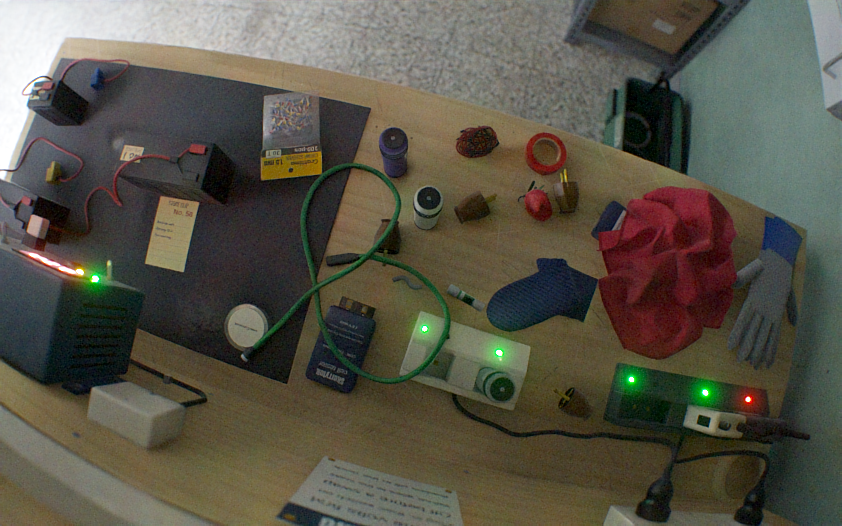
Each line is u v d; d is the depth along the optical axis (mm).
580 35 1590
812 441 590
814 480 546
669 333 657
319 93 717
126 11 1693
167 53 730
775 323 634
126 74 723
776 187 896
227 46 1657
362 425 652
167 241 682
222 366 661
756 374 660
